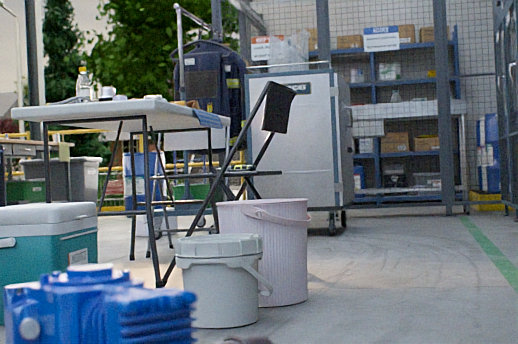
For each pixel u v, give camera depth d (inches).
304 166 201.69
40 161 346.71
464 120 261.62
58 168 346.85
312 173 201.27
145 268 148.62
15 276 94.67
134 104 117.65
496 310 89.73
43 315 45.27
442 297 100.30
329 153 200.35
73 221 99.67
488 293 101.74
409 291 106.39
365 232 209.37
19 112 121.54
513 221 224.02
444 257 143.93
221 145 184.95
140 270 145.72
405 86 347.53
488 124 283.68
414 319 86.67
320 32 268.32
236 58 240.82
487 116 284.62
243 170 124.15
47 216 94.22
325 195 200.60
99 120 123.41
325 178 200.58
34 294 46.30
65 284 44.49
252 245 87.35
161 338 40.58
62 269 95.34
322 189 200.75
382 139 336.48
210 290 86.18
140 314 39.77
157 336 39.74
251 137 204.48
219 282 86.04
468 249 155.61
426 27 331.10
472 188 341.80
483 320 84.34
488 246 159.32
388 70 341.40
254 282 88.56
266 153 203.73
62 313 43.64
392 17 348.58
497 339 74.94
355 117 268.00
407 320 86.29
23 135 389.13
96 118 123.57
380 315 89.97
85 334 42.65
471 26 341.61
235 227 99.52
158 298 40.07
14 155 288.96
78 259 100.90
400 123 348.05
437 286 109.66
